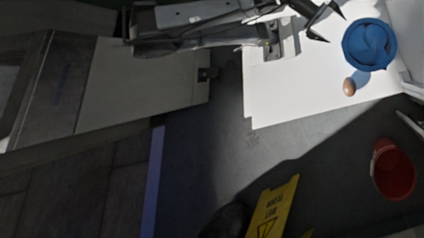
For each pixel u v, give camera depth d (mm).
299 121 1341
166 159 1261
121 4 1136
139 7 318
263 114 638
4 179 1222
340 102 652
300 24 749
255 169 1244
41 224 1147
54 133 636
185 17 339
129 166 1248
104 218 1157
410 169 1092
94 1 1052
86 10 1051
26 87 601
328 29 742
